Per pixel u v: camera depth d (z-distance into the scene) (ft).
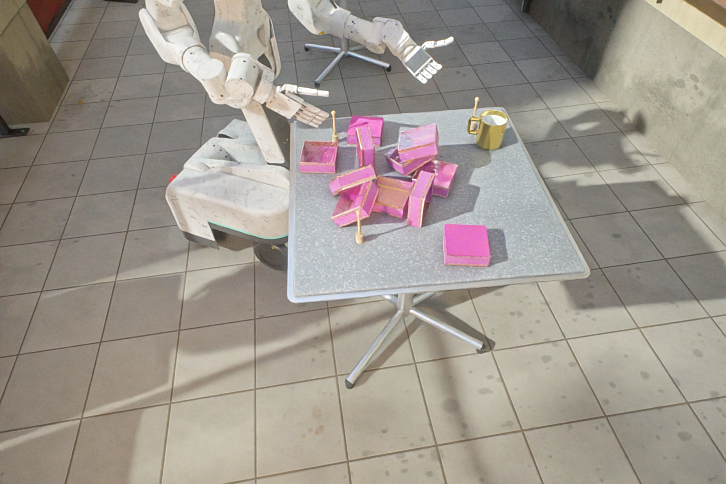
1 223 7.365
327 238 3.838
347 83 9.977
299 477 4.839
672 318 6.013
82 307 6.289
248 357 5.749
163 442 5.101
